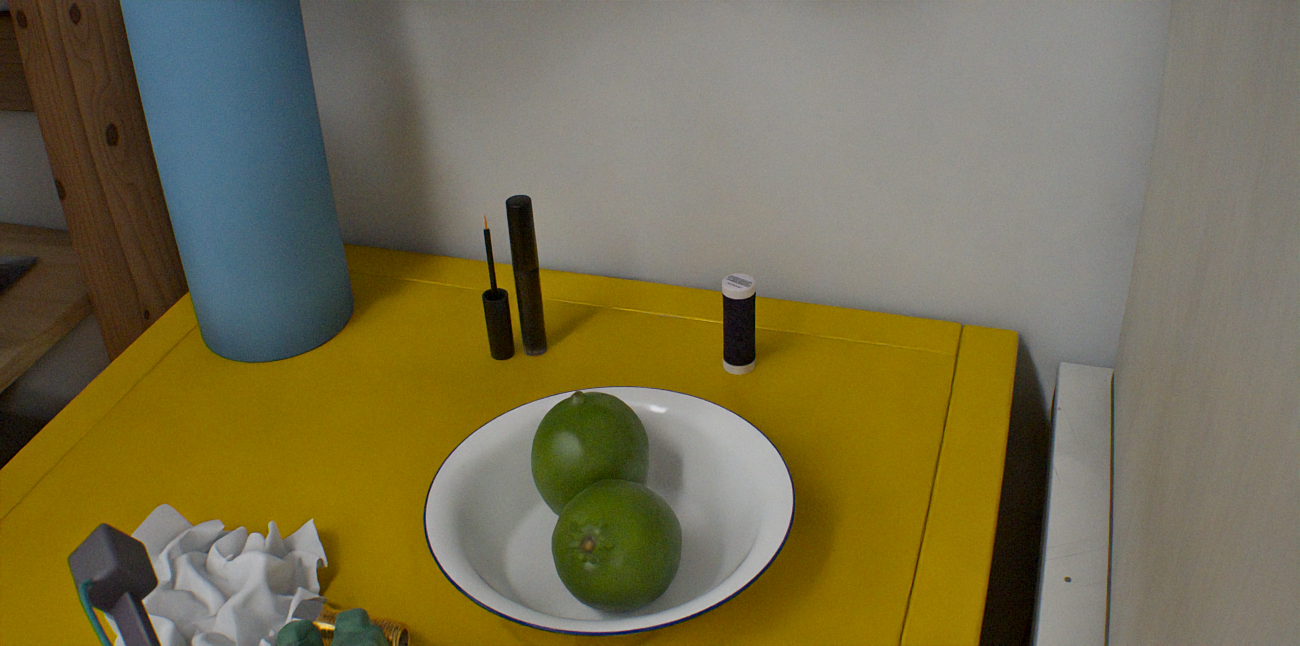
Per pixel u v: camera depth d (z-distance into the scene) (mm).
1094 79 672
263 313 755
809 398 715
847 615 566
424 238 898
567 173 827
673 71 760
